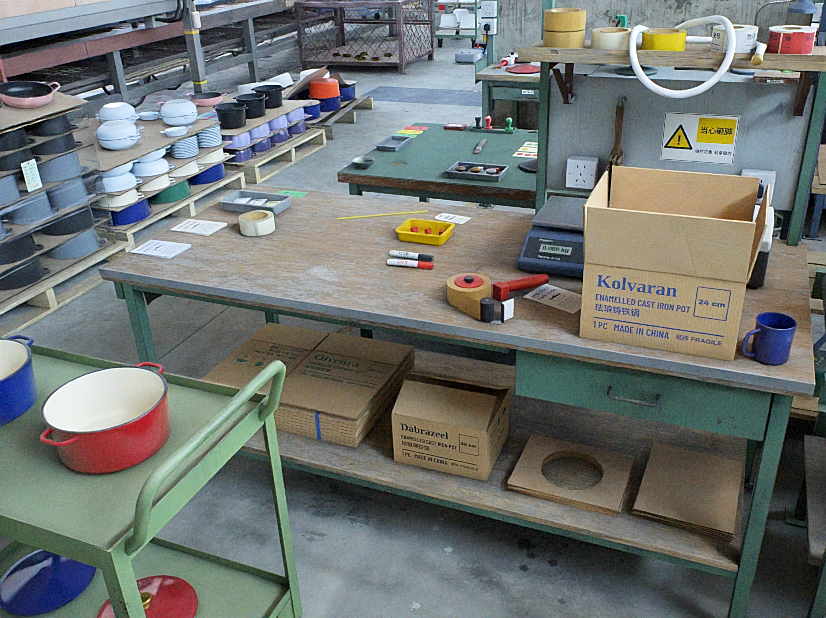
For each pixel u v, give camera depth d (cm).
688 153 226.4
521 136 340.5
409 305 201.1
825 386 167.9
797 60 184.9
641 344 177.9
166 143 481.6
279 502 181.7
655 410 182.7
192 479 149.3
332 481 271.6
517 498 219.7
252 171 566.1
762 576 227.0
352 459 238.0
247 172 568.2
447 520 252.3
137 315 238.7
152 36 711.6
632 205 192.9
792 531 242.4
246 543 246.5
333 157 623.4
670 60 195.5
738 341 178.9
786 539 239.5
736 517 209.9
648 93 223.4
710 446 237.2
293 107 622.8
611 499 214.4
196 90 731.3
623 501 217.1
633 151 232.2
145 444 153.3
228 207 268.8
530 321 191.0
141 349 244.8
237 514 258.5
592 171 234.9
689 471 222.7
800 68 185.4
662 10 484.1
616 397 180.3
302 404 245.2
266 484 271.5
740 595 198.2
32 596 194.8
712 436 241.5
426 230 241.2
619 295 174.8
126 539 134.2
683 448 236.8
